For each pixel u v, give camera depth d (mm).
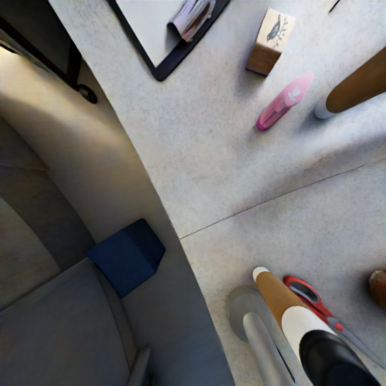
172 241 1306
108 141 1179
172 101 207
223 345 252
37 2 933
